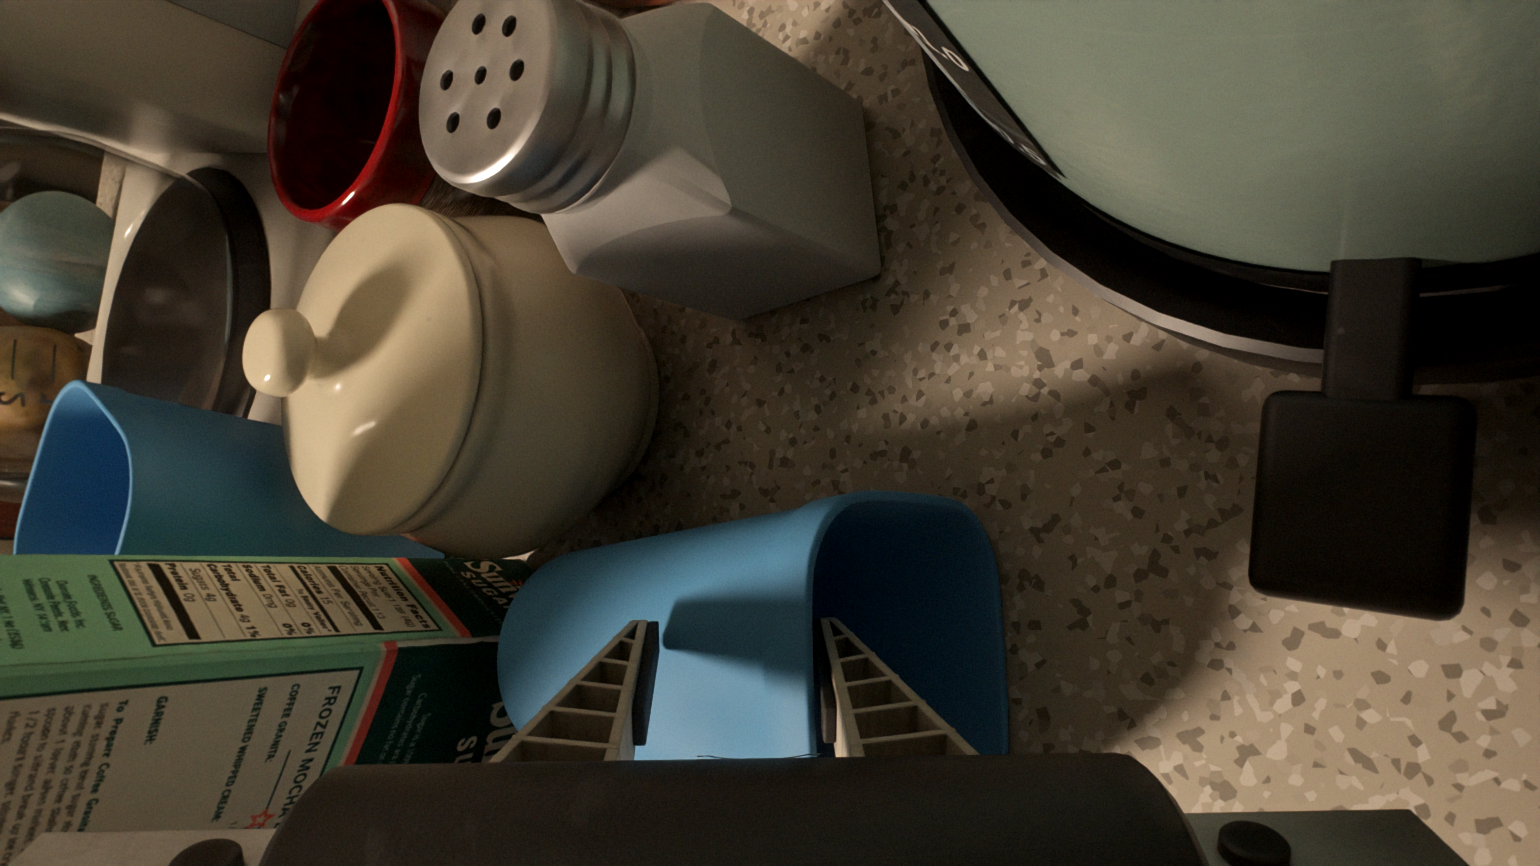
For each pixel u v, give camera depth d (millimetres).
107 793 195
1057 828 75
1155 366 199
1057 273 214
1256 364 185
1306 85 102
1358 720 173
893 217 240
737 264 222
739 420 261
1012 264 220
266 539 271
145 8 287
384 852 73
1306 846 96
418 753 254
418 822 76
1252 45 97
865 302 242
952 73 145
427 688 245
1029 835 75
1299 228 137
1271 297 173
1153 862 73
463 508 234
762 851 74
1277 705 180
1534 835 157
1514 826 159
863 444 238
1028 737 206
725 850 74
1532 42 93
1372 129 109
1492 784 161
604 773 82
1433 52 95
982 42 120
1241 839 94
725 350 266
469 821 76
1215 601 188
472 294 221
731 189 195
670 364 277
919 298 233
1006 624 212
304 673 217
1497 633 163
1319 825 99
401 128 266
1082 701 201
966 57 131
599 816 76
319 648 219
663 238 204
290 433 253
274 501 272
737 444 260
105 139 398
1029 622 209
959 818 76
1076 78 116
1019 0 103
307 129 311
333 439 234
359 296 233
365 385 227
